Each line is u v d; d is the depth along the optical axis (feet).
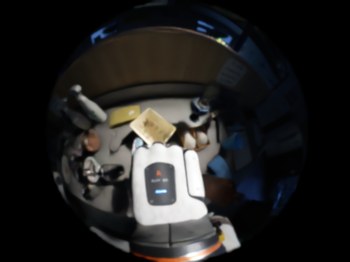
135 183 0.165
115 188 0.669
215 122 1.336
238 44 0.462
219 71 0.989
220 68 0.923
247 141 1.332
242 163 1.114
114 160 0.823
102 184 0.620
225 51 0.586
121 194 0.658
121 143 0.888
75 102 0.549
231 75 1.042
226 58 0.703
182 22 2.986
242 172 1.060
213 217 0.335
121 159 0.854
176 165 0.226
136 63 0.676
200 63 0.853
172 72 0.973
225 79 1.160
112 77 0.702
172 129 0.910
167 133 1.099
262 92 1.442
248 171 1.085
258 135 1.937
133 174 0.190
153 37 0.397
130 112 1.019
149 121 1.106
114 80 0.766
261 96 1.682
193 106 1.307
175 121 1.198
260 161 4.749
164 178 0.186
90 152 0.735
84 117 0.673
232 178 0.996
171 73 0.988
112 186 0.667
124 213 0.518
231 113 1.541
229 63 0.786
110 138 0.915
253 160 1.204
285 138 2.255
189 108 1.341
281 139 2.737
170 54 0.678
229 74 1.025
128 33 0.226
